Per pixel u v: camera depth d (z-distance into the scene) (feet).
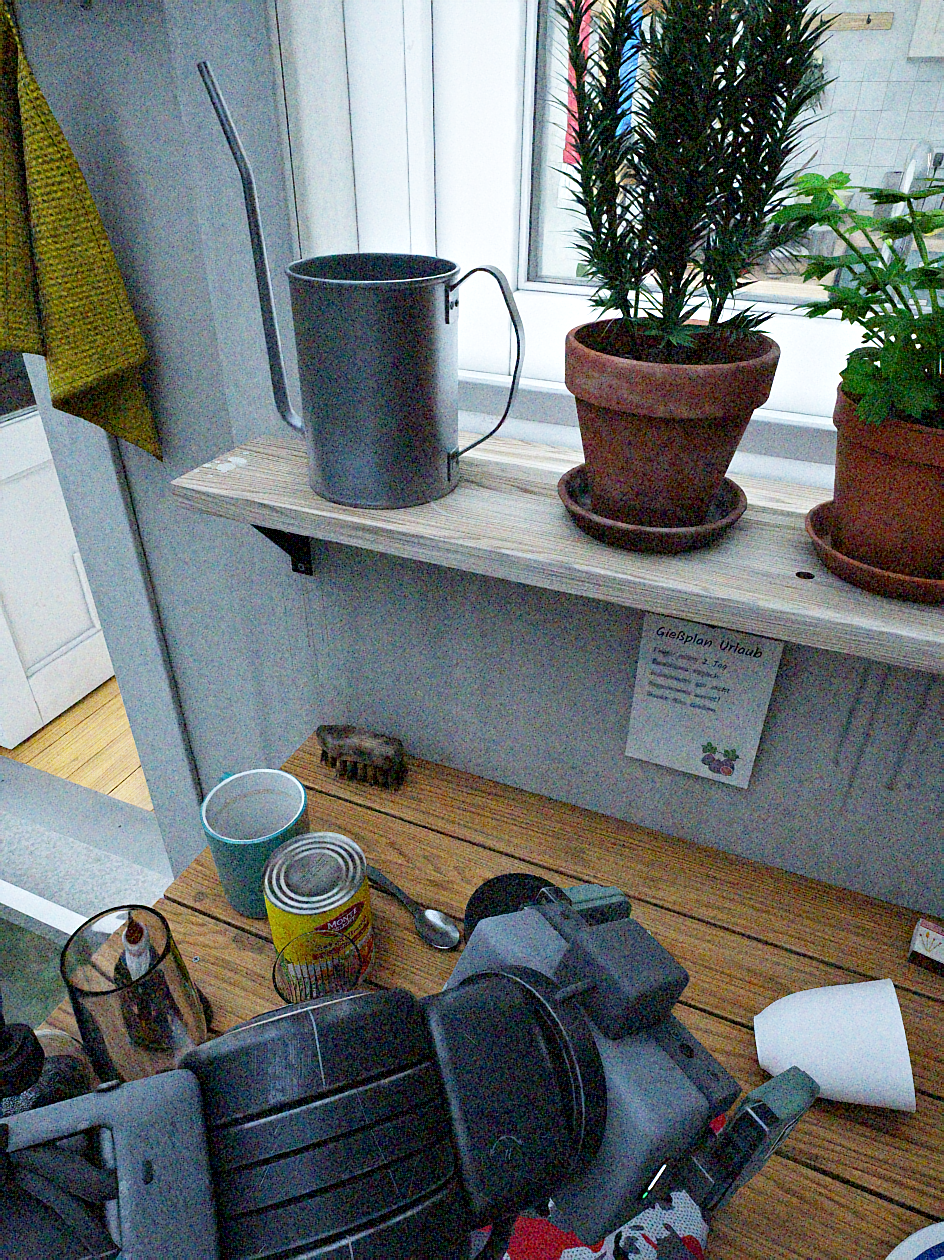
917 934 2.154
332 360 1.719
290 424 2.028
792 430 1.995
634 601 1.654
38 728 6.541
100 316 2.173
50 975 4.764
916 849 2.182
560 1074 0.846
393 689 2.675
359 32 1.972
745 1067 1.902
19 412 5.930
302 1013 0.695
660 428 1.555
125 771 6.213
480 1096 0.788
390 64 1.980
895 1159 1.740
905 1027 1.988
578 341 1.701
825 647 1.539
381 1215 0.640
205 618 2.874
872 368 1.344
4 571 6.018
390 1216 0.648
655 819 2.502
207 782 3.394
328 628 2.654
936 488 1.421
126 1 1.887
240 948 2.155
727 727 2.173
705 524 1.671
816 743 2.142
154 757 3.387
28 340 2.096
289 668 2.829
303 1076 0.665
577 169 1.474
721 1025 1.988
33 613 6.337
